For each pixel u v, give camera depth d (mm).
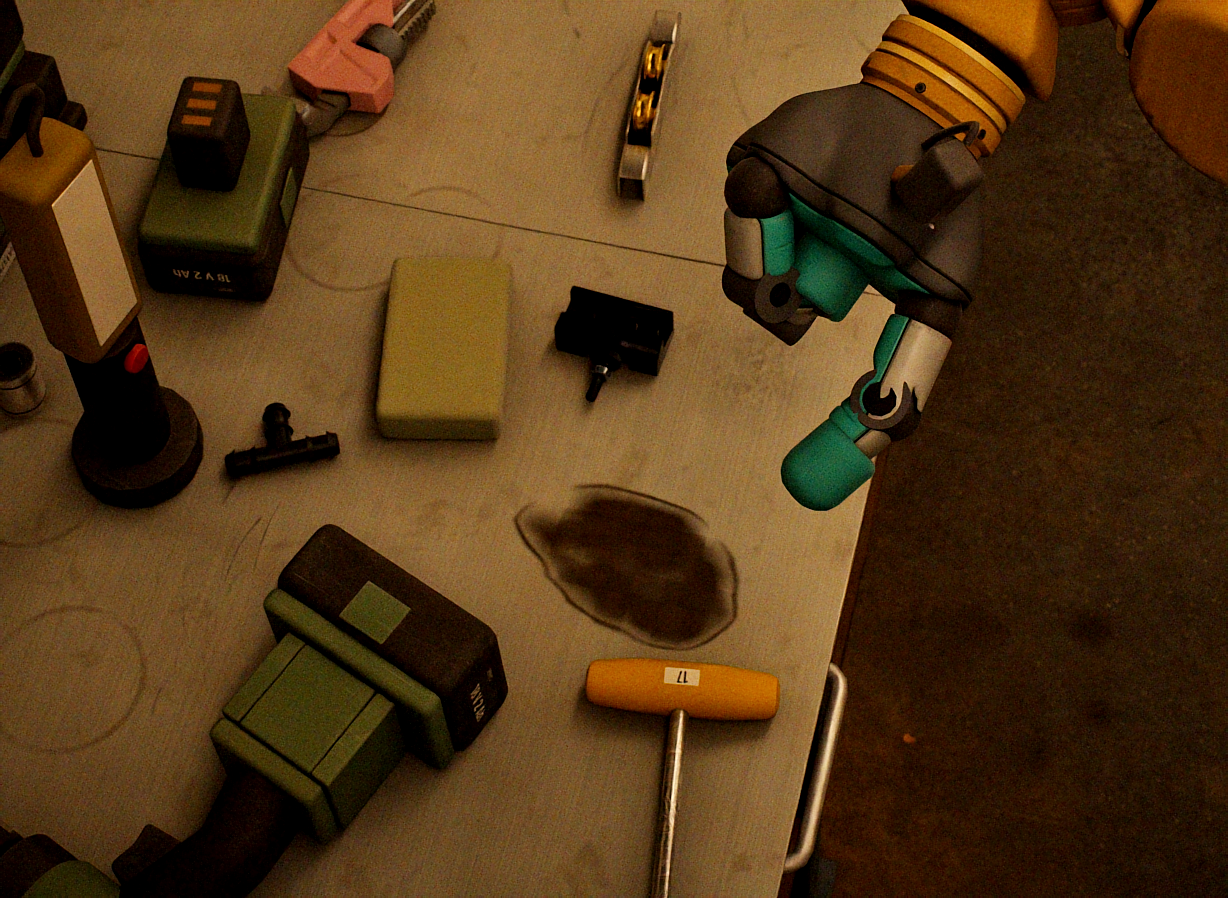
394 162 1548
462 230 1514
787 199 939
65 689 1343
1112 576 2369
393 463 1419
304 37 1612
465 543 1386
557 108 1568
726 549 1377
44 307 1282
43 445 1435
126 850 1243
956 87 947
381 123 1567
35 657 1355
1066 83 2728
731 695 1298
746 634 1346
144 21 1625
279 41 1610
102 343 1303
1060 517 2409
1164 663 2314
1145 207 2624
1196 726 2275
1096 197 2635
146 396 1361
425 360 1426
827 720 1423
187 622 1364
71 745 1323
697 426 1425
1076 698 2296
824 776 1402
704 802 1290
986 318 2549
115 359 1321
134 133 1570
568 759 1307
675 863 1271
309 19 1621
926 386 942
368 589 1282
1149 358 2513
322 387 1451
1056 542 2393
